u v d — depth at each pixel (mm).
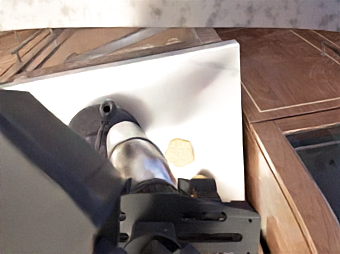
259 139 590
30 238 61
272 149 556
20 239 61
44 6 501
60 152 72
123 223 185
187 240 191
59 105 584
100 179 76
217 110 608
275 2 516
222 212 205
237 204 205
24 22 514
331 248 361
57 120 90
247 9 521
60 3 500
